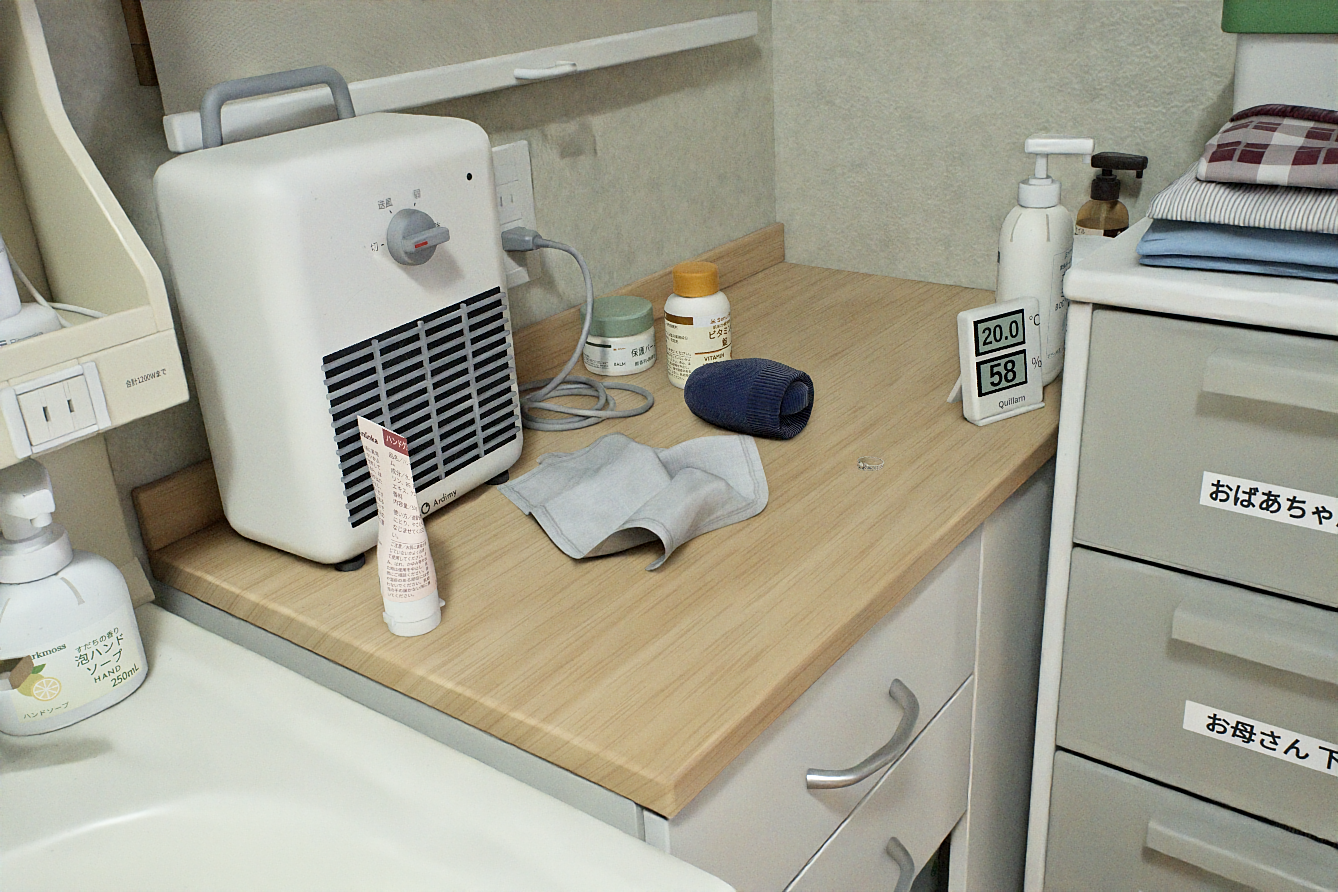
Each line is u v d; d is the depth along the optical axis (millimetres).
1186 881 989
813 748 735
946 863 1262
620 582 770
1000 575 941
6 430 622
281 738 688
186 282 748
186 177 718
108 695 717
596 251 1168
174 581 837
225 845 645
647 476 846
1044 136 971
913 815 894
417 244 750
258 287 712
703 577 770
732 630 713
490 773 639
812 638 701
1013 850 1118
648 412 1023
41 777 669
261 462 774
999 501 883
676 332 1044
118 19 763
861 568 770
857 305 1254
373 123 811
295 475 760
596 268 1174
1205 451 911
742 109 1314
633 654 696
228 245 712
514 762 674
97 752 686
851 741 778
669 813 604
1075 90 1161
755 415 937
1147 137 1137
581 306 1115
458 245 812
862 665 768
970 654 923
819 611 727
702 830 646
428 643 718
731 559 789
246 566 816
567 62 1014
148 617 802
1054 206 986
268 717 703
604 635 715
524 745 657
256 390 749
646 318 1095
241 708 714
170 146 778
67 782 663
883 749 750
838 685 746
